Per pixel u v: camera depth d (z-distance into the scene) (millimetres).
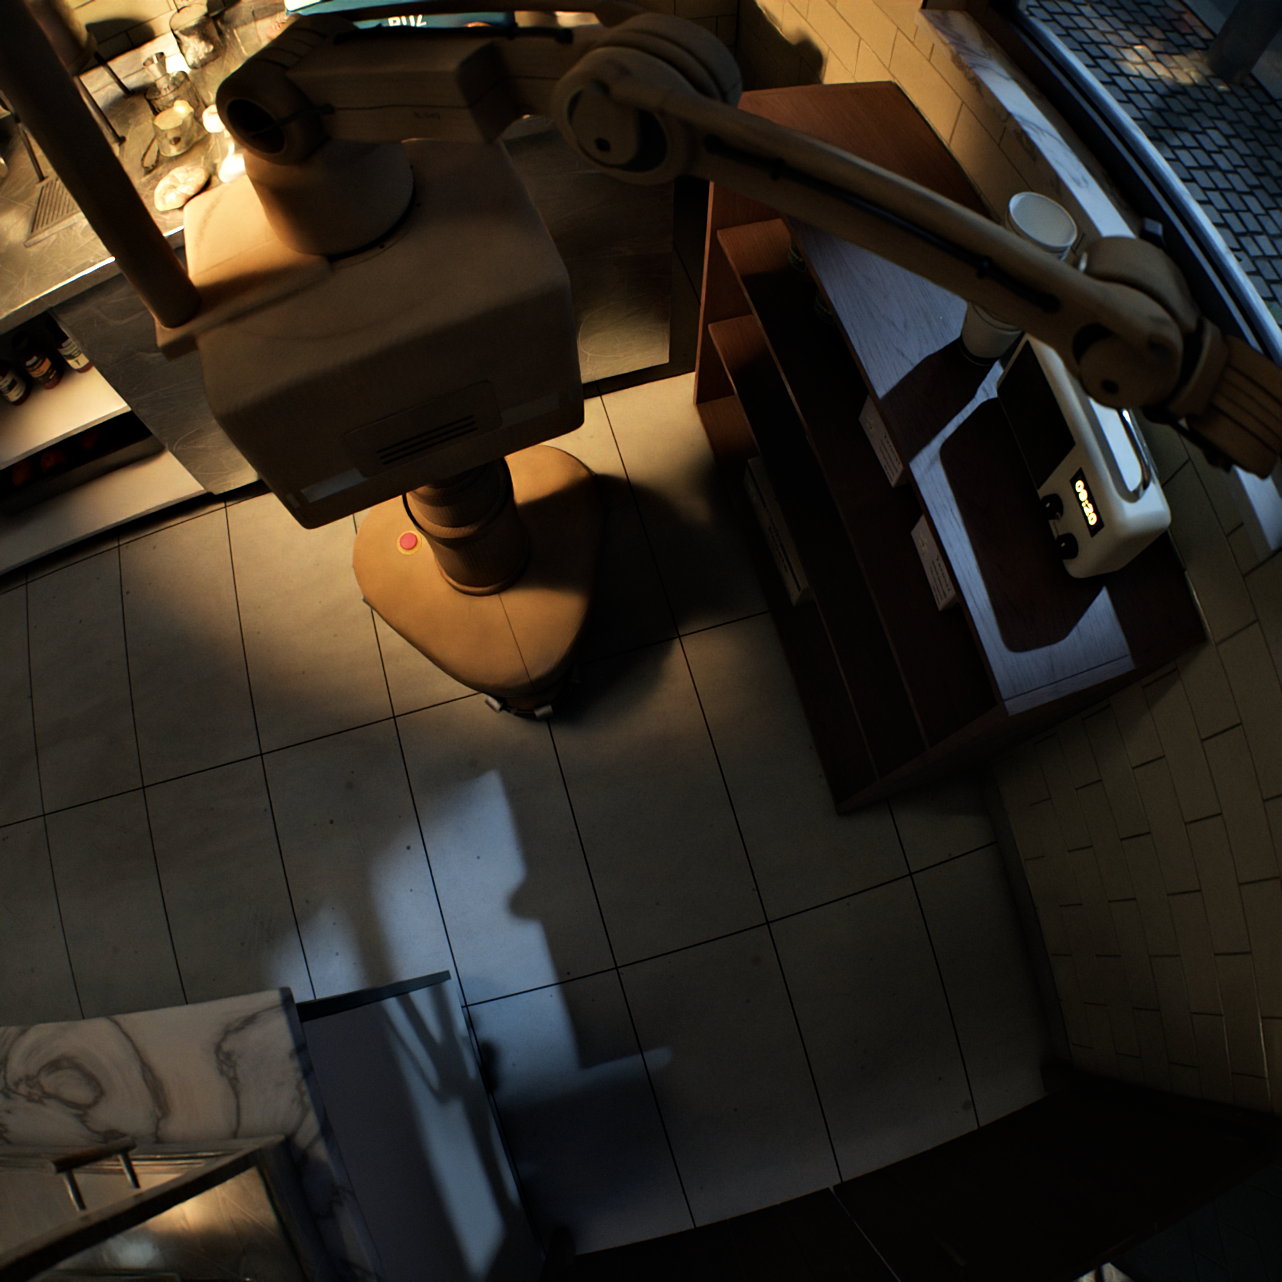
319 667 1885
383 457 947
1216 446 453
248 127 642
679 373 2053
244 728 1853
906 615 1244
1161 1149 937
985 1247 916
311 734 1845
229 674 1888
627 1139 1595
